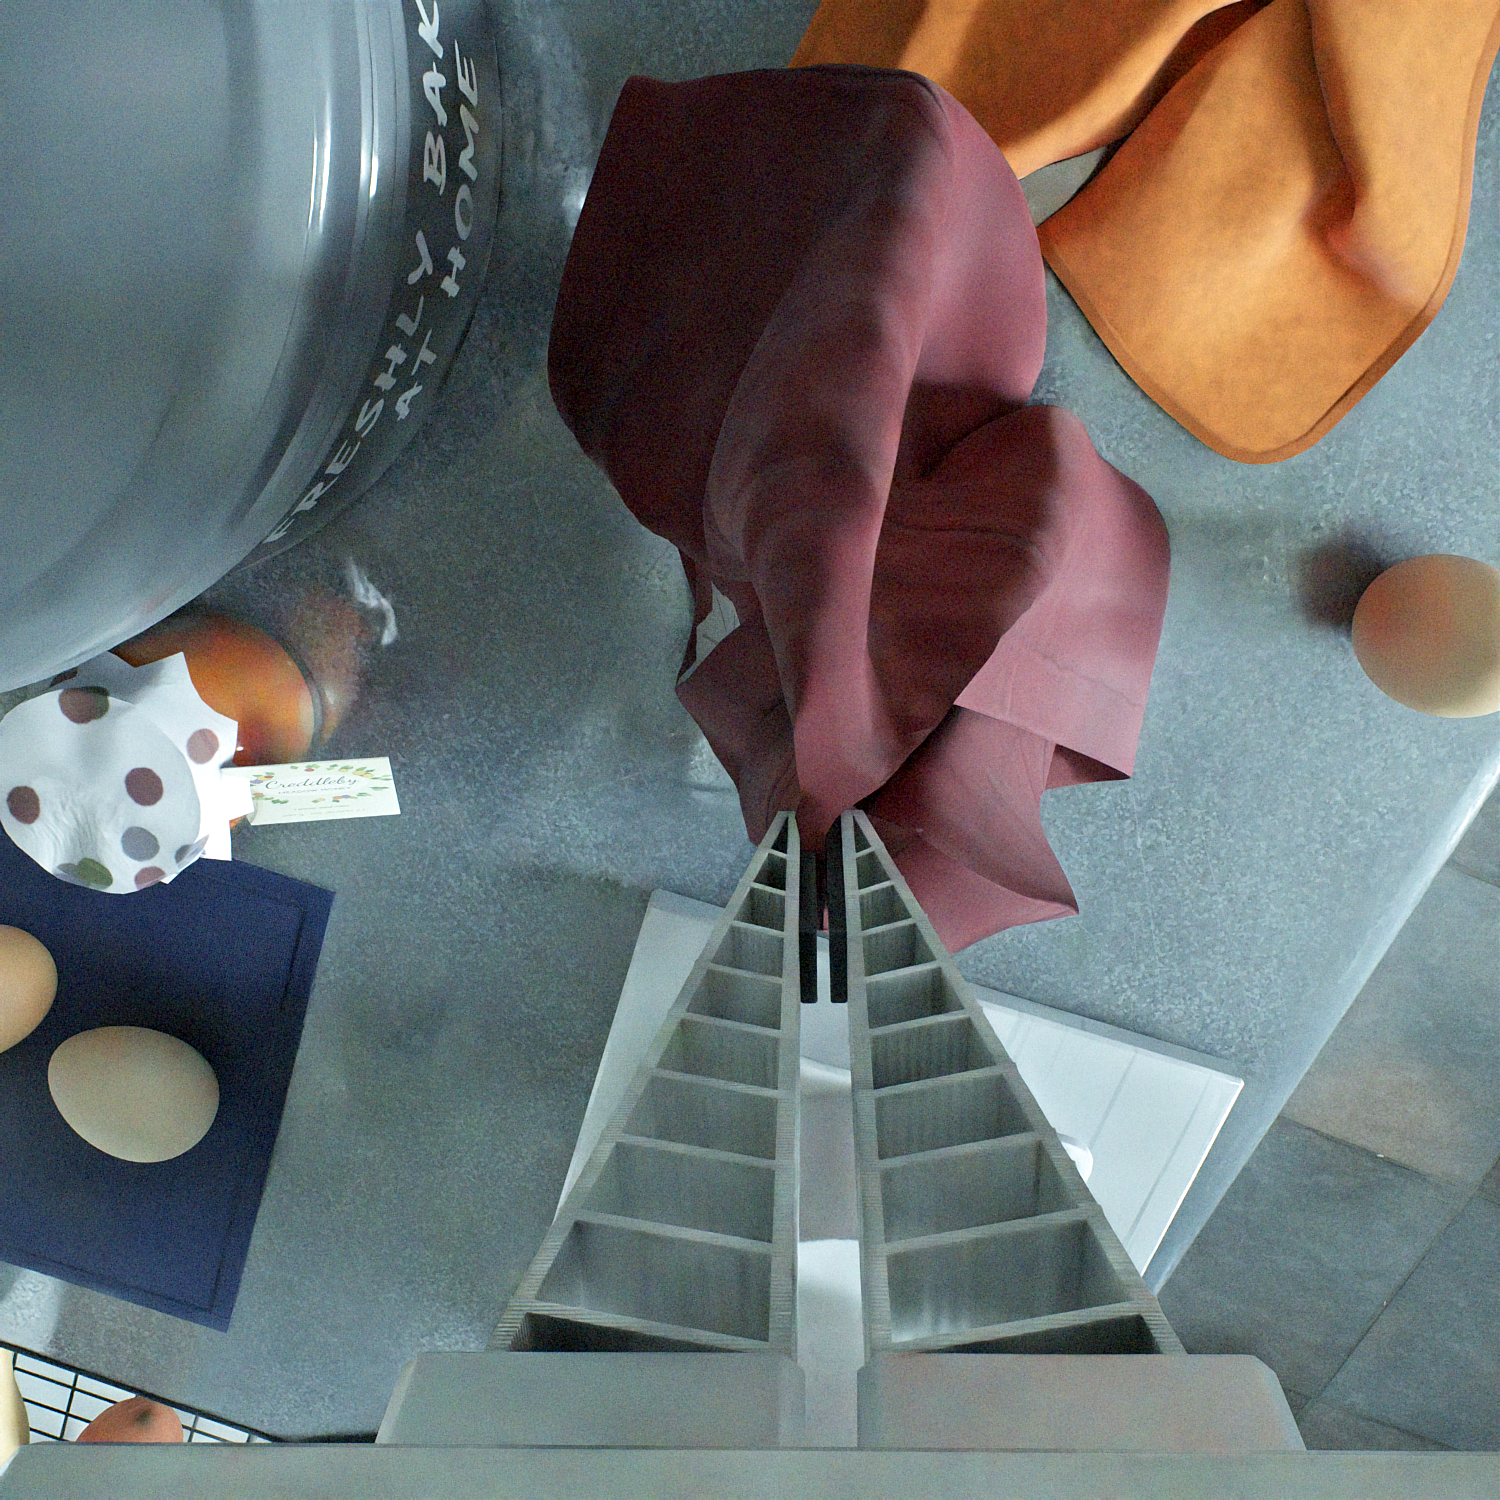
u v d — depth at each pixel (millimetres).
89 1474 68
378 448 350
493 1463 67
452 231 320
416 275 302
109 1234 490
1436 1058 1445
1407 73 300
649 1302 105
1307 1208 1530
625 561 383
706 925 411
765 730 282
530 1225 476
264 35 228
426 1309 494
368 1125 465
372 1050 453
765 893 156
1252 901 407
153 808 336
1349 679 379
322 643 400
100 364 244
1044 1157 110
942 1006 139
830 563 193
